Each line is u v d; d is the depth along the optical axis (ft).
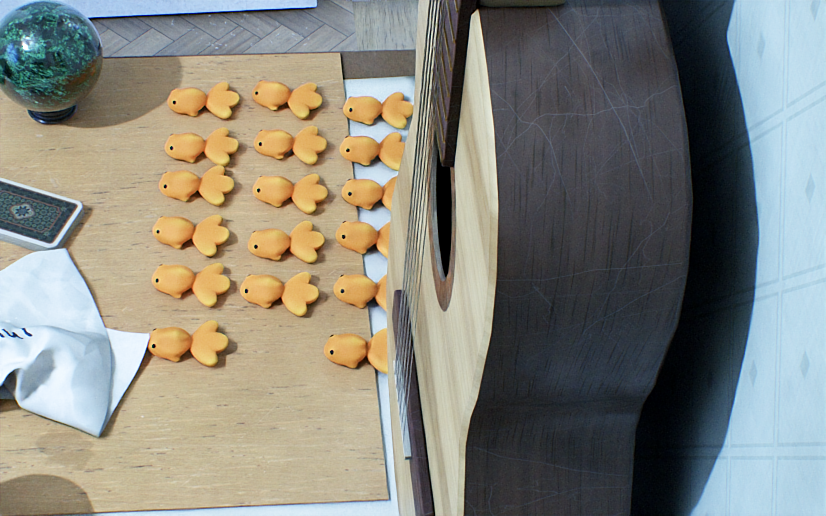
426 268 3.357
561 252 2.609
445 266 4.092
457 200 2.918
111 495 4.518
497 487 3.018
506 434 2.966
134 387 4.751
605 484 3.036
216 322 4.873
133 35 9.706
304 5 9.865
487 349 2.714
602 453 3.012
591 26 2.697
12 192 5.163
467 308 2.843
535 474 3.015
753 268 2.694
